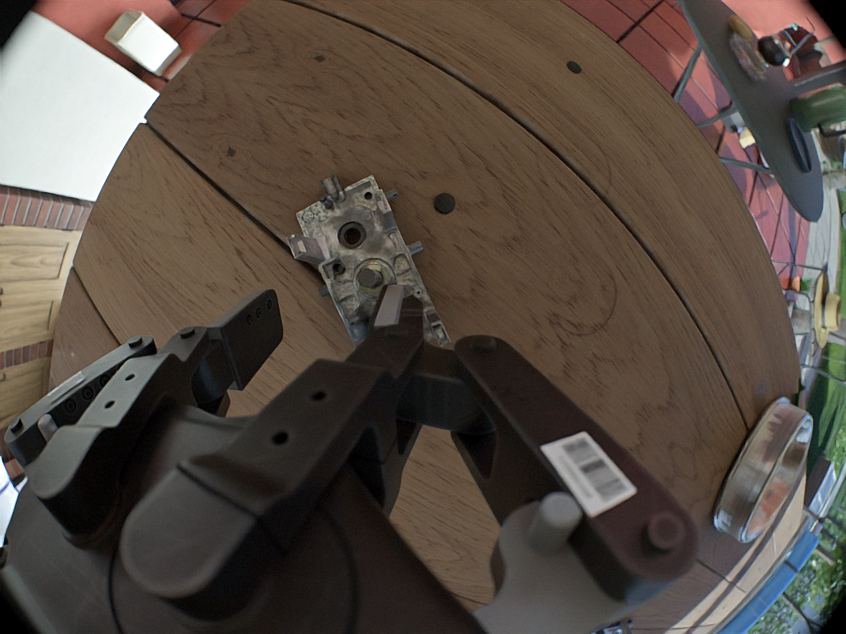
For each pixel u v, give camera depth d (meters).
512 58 0.176
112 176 0.173
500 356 0.060
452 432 0.071
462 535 0.220
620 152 0.187
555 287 0.198
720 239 0.197
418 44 0.173
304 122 0.179
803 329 0.873
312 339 0.197
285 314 0.195
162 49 0.666
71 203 0.647
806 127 0.194
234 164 0.181
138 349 0.061
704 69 0.839
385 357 0.060
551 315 0.200
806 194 0.239
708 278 0.201
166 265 0.187
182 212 0.183
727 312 0.206
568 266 0.197
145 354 0.063
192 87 0.168
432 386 0.064
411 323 0.087
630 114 0.183
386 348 0.064
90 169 0.649
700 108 0.878
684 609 0.287
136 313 0.190
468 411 0.064
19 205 0.351
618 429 0.213
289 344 0.197
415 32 0.171
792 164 0.231
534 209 0.192
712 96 0.864
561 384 0.206
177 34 0.750
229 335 0.080
